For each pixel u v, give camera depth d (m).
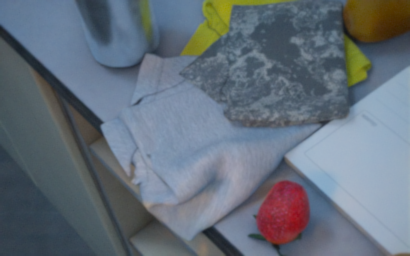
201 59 0.608
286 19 0.604
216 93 0.578
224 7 0.642
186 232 0.518
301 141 0.540
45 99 0.850
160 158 0.541
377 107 0.551
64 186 1.179
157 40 0.623
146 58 0.613
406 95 0.555
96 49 0.606
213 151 0.510
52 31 0.671
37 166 1.315
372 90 0.575
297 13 0.605
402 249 0.470
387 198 0.497
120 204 1.055
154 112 0.576
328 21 0.596
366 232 0.484
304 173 0.519
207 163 0.507
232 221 0.511
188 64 0.612
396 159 0.517
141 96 0.597
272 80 0.573
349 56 0.590
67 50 0.651
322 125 0.558
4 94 1.091
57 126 0.892
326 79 0.568
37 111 0.939
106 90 0.612
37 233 1.593
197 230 0.510
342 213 0.501
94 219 1.129
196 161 0.508
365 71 0.581
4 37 0.704
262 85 0.571
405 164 0.513
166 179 0.510
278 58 0.584
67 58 0.644
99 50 0.604
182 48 0.634
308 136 0.552
